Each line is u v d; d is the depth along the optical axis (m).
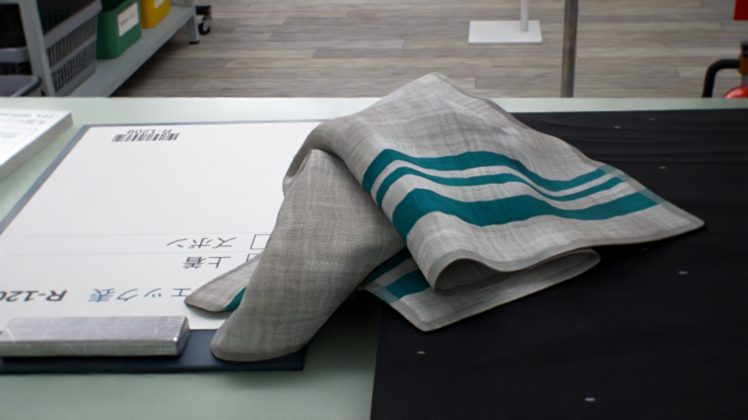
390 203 0.351
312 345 0.365
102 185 0.497
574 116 0.494
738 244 0.367
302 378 0.346
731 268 0.351
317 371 0.350
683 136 0.464
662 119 0.485
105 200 0.481
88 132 0.566
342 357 0.357
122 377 0.351
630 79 3.006
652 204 0.398
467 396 0.291
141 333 0.357
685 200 0.403
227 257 0.423
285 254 0.350
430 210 0.339
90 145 0.548
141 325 0.362
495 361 0.307
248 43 3.532
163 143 0.546
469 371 0.302
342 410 0.329
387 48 3.406
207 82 3.149
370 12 3.854
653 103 0.581
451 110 0.400
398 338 0.322
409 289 0.346
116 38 2.932
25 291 0.403
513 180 0.382
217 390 0.342
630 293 0.340
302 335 0.351
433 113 0.397
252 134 0.553
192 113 0.598
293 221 0.361
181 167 0.514
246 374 0.350
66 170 0.517
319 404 0.333
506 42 3.388
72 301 0.395
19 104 0.626
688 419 0.277
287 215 0.365
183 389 0.343
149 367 0.352
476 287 0.342
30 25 2.281
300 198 0.371
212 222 0.454
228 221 0.454
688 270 0.352
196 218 0.458
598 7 3.781
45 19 2.835
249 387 0.343
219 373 0.351
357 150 0.376
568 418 0.281
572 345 0.313
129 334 0.357
